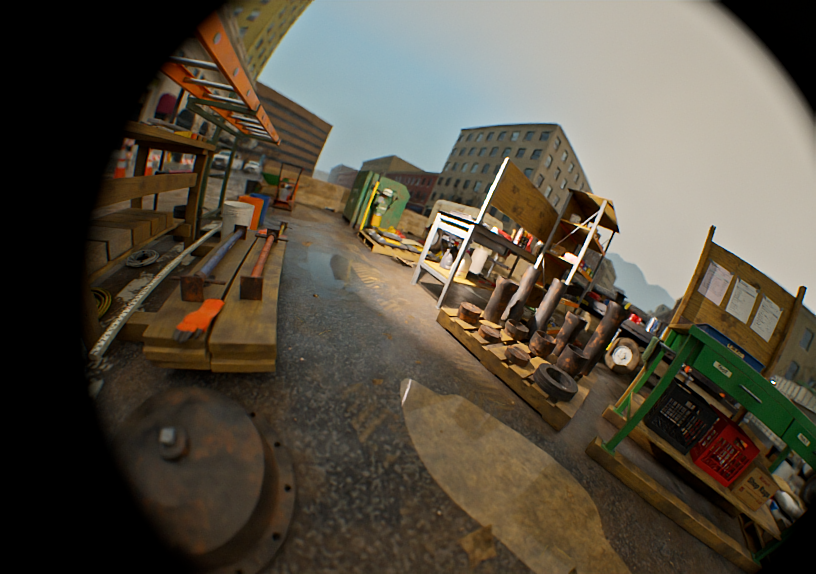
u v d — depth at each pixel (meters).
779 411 0.285
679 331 0.981
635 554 0.372
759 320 0.719
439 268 2.243
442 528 0.430
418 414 0.825
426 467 0.614
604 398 1.702
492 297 1.910
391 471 0.547
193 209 0.643
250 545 0.131
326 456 0.481
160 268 0.458
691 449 0.703
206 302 0.417
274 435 0.417
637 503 0.643
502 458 0.771
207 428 0.218
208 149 0.535
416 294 2.130
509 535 0.456
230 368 0.418
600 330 1.612
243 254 0.824
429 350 1.320
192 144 0.358
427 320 1.700
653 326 2.297
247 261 0.795
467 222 1.858
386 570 0.261
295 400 0.583
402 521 0.409
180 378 0.300
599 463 0.886
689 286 1.106
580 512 0.582
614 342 2.625
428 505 0.488
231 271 0.652
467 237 1.831
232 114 0.680
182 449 0.130
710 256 1.015
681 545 0.356
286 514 0.257
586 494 0.678
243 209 1.059
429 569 0.300
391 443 0.645
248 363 0.465
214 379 0.410
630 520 0.545
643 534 0.463
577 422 1.208
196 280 0.379
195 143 0.379
